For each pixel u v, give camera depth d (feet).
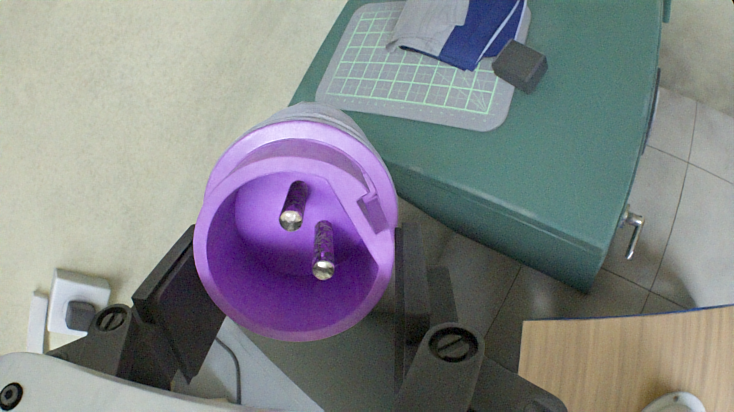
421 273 0.270
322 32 1.810
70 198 1.181
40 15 0.823
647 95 0.879
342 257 0.381
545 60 1.042
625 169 0.889
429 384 0.190
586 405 1.226
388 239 0.273
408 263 0.283
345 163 0.286
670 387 1.019
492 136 1.161
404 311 0.243
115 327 0.235
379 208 0.313
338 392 1.510
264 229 0.365
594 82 0.992
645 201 2.769
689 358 1.004
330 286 0.351
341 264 0.379
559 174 1.008
